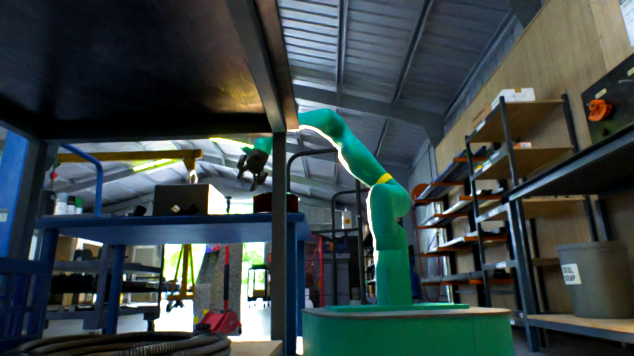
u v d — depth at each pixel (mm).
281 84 1003
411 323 793
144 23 767
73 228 1311
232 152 11781
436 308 971
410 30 4744
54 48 841
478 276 3394
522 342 2527
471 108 4499
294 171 12105
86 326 2480
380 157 9111
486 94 4071
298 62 6027
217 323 2894
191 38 815
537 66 3084
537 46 3076
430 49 4961
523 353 2112
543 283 3071
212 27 783
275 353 895
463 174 4315
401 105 6548
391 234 1034
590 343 2433
